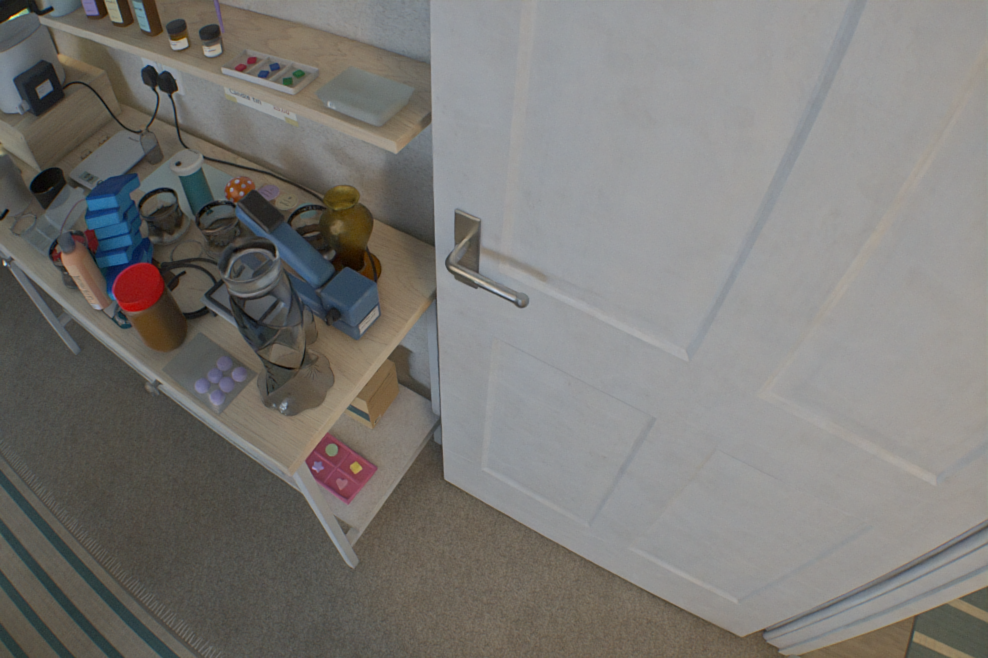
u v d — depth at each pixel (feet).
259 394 3.208
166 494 5.374
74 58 4.844
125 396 5.958
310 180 4.201
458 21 2.066
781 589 3.777
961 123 1.392
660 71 1.817
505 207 2.635
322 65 2.885
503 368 3.644
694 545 3.965
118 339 3.368
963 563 2.670
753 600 4.120
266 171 4.226
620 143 2.095
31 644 4.341
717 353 2.564
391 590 5.007
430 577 5.091
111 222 3.215
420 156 3.439
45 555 4.865
